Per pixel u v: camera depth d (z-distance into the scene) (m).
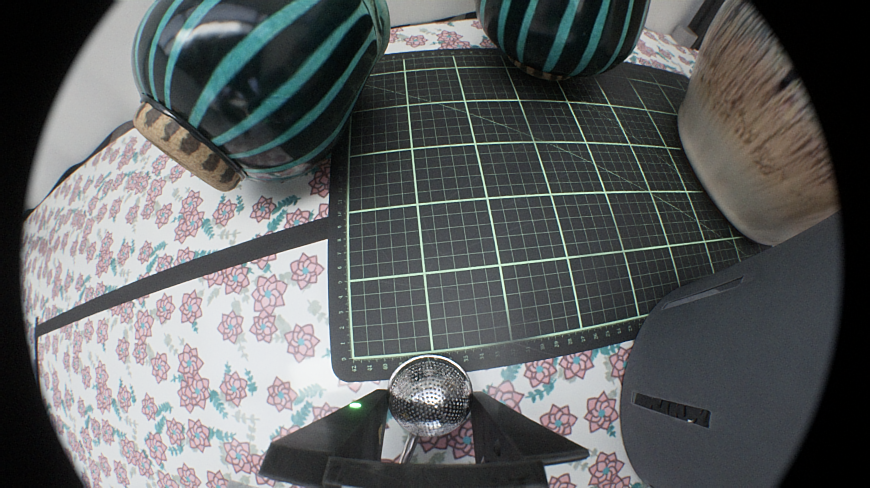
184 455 0.146
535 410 0.161
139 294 0.181
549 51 0.169
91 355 0.163
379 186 0.200
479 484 0.052
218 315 0.177
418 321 0.174
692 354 0.106
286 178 0.163
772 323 0.065
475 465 0.056
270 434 0.155
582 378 0.165
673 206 0.197
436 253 0.186
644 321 0.171
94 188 0.218
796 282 0.059
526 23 0.158
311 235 0.193
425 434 0.127
